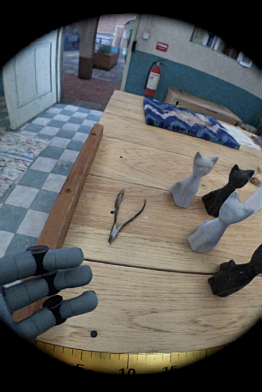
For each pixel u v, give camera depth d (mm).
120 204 282
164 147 462
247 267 174
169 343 161
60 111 2208
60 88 2312
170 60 1913
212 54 1789
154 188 332
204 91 2161
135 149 419
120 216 265
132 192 309
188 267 231
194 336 169
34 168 1358
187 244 258
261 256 154
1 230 939
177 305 192
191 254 247
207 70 1951
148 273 214
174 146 481
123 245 232
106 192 294
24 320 76
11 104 1466
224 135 618
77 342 145
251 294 219
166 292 201
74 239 221
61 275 99
